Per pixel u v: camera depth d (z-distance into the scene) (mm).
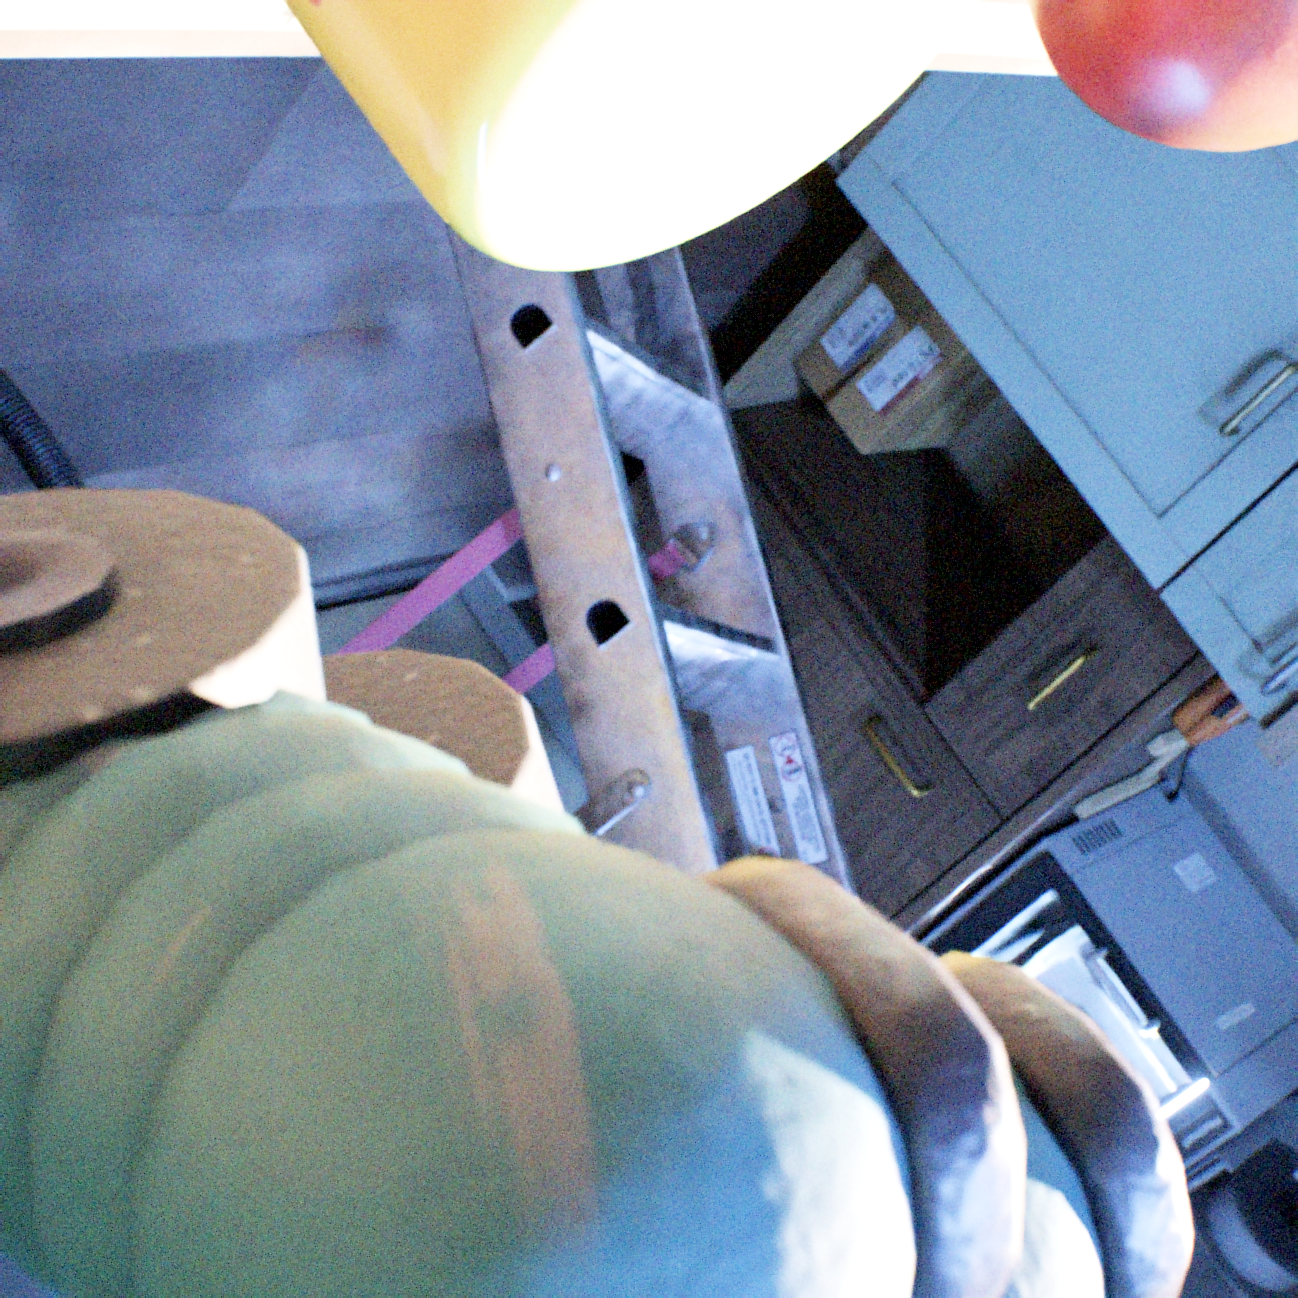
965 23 562
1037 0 497
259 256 2246
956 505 3130
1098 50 484
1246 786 3019
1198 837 2991
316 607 3037
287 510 2754
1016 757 2742
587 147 280
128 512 51
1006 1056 51
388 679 65
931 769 2815
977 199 2481
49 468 1749
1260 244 2298
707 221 316
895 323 2833
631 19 261
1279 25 461
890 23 298
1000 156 2455
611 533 1991
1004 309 2484
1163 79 478
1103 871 2821
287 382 2492
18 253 2003
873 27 296
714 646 2178
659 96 279
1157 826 2951
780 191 2808
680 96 282
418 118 273
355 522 2896
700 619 2121
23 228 1976
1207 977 2813
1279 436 2317
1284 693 2360
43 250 2022
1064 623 2674
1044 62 610
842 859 2314
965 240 2498
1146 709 2628
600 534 1994
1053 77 2402
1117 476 2433
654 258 2423
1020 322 2476
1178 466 2394
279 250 2259
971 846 2801
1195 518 2387
